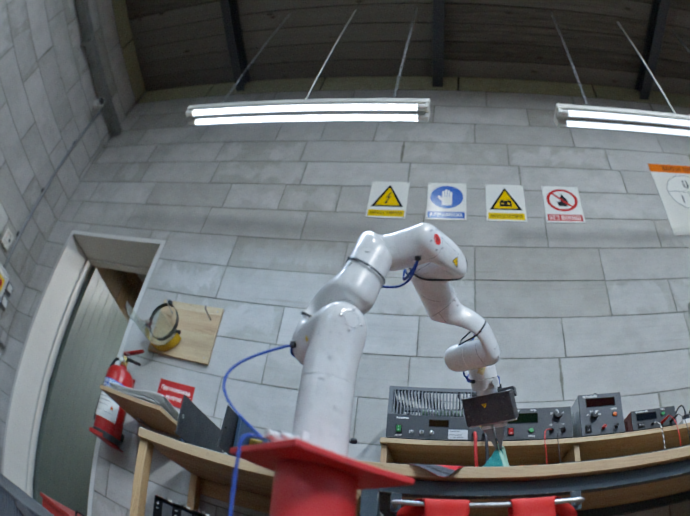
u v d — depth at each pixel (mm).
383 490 923
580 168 2787
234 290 2071
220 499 1314
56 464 1484
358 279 903
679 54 3273
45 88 2022
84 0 2152
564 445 1382
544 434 1346
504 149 2887
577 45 3284
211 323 1906
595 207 2555
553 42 3276
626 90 3487
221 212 2434
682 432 1408
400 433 1396
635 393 1771
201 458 1067
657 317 2046
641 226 2461
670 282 2190
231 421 1249
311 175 2672
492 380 1230
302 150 2835
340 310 813
